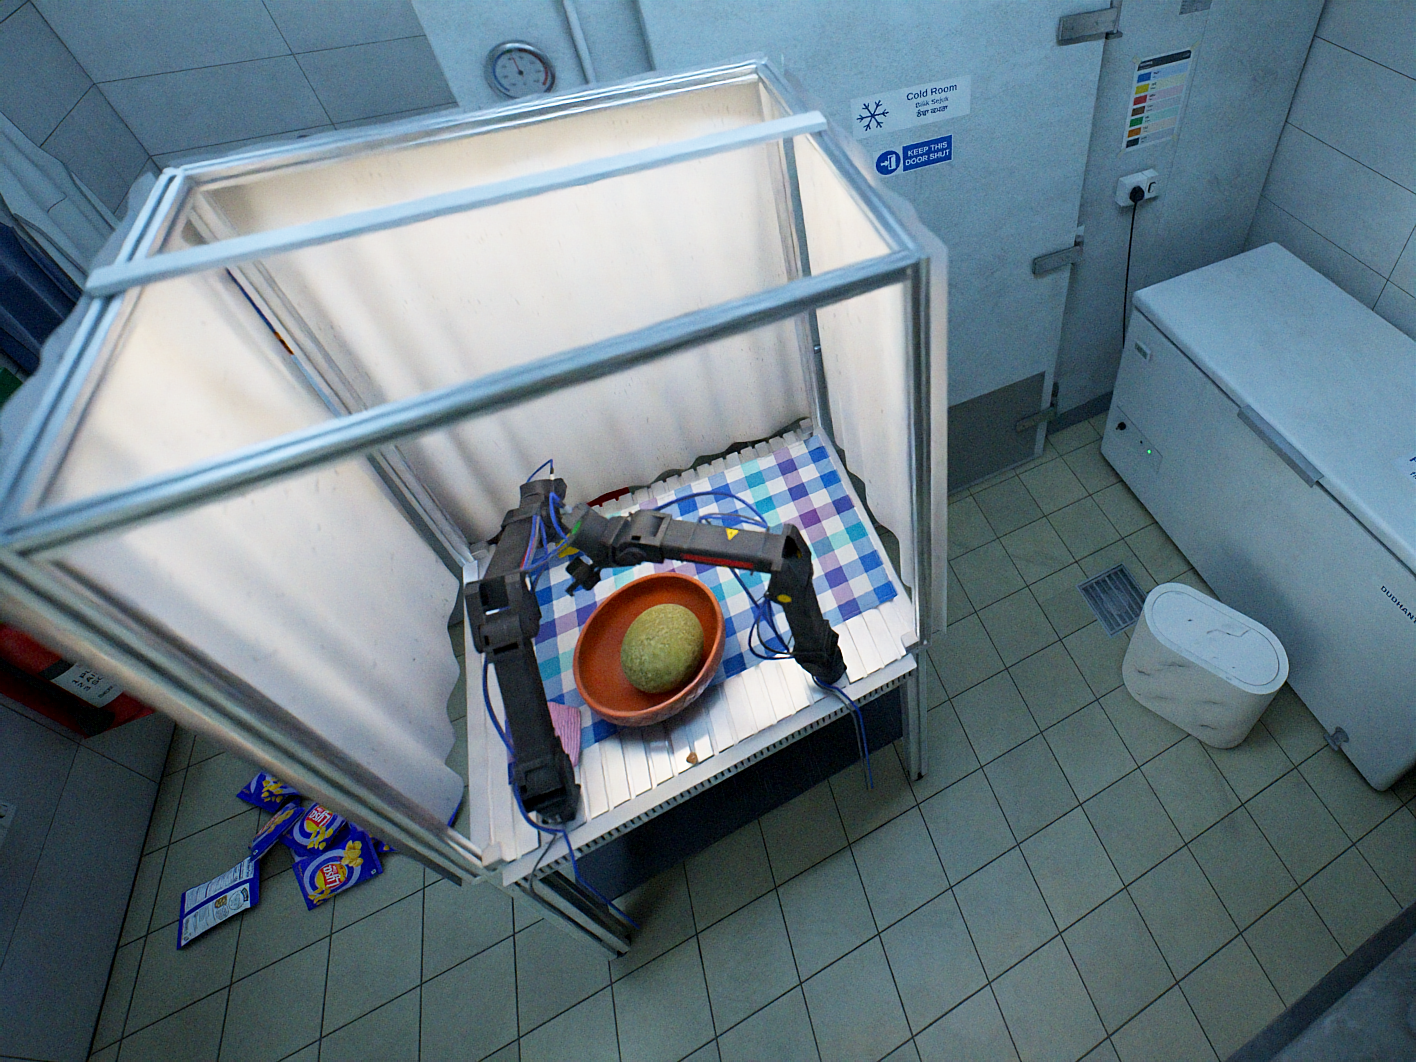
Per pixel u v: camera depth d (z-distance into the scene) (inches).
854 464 72.45
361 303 51.00
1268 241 108.80
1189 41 82.64
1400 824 79.02
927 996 68.53
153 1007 67.54
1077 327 104.93
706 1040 66.23
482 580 48.61
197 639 33.35
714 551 47.24
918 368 39.99
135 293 33.43
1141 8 76.81
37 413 27.66
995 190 77.65
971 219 78.51
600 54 55.75
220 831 77.68
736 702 57.35
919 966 70.10
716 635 56.84
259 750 33.58
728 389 71.44
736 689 58.07
